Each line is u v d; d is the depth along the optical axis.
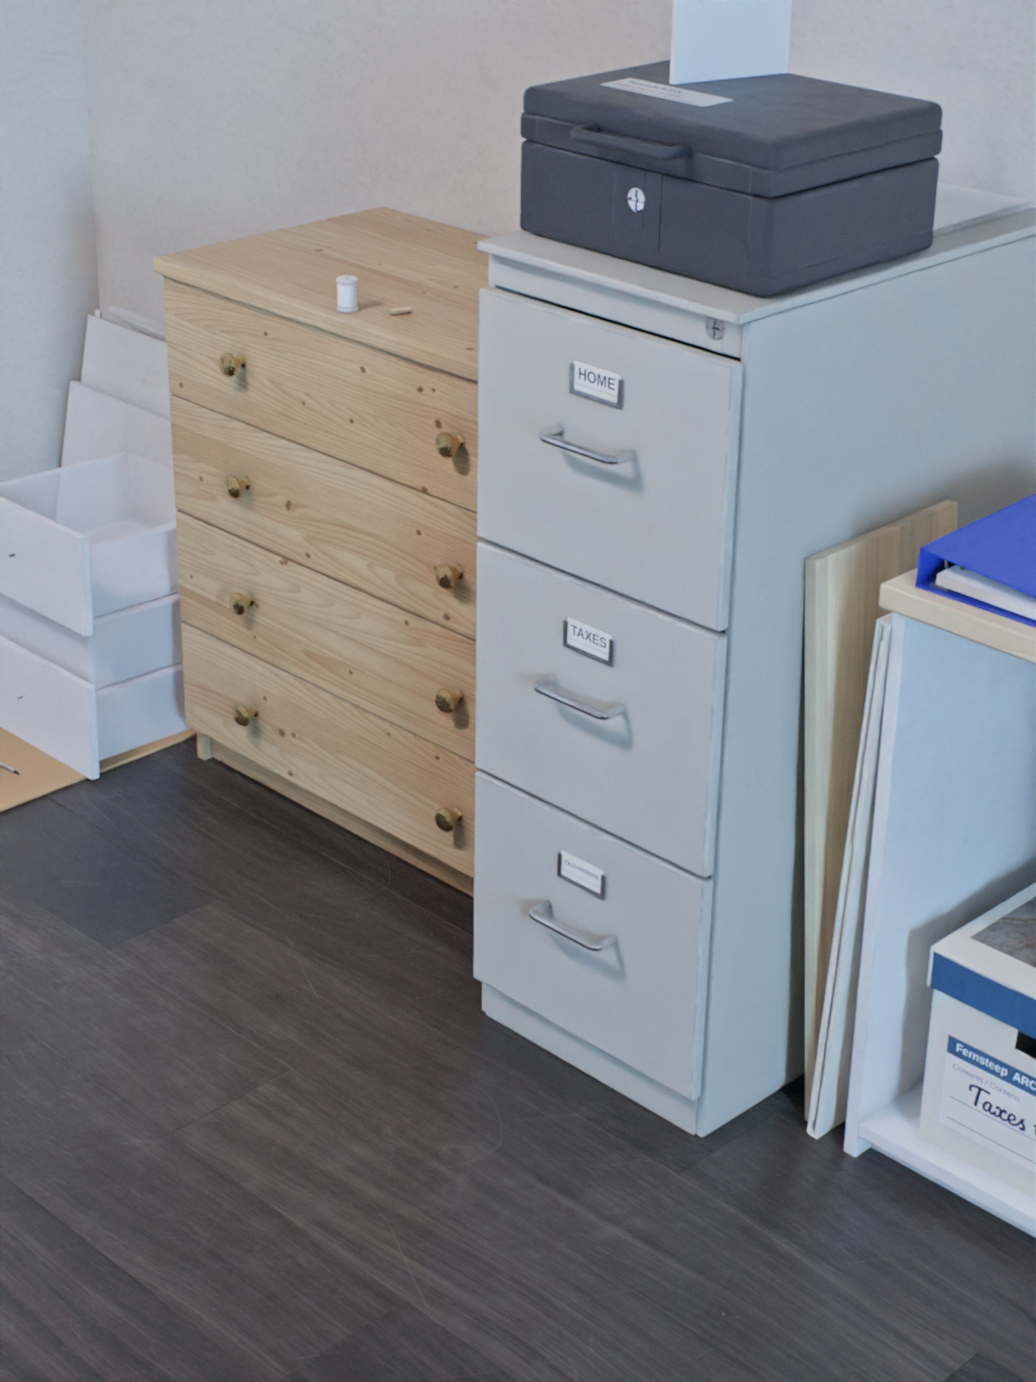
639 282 2.489
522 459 2.683
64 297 4.219
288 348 3.209
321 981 3.143
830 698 2.679
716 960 2.742
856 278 2.516
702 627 2.572
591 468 2.608
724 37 2.611
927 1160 2.732
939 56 2.852
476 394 2.966
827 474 2.588
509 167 3.429
